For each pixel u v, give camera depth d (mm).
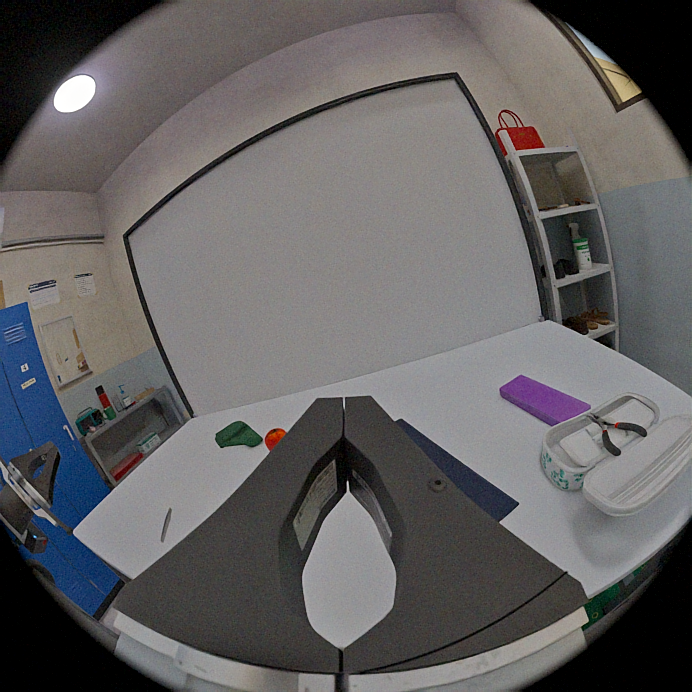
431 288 841
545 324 760
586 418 306
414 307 868
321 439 70
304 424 76
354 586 248
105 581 668
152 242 937
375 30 988
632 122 363
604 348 475
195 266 939
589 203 929
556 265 1061
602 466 200
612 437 233
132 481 661
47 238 1110
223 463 659
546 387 439
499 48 799
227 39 828
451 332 872
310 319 932
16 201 719
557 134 931
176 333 1041
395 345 914
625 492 136
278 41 1019
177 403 2097
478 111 610
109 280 1833
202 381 1089
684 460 93
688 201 283
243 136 1381
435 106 647
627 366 372
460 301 838
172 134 1408
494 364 671
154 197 1583
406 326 890
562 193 1156
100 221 1712
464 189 728
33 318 1024
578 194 1047
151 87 923
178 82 1029
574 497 229
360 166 758
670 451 124
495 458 375
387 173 753
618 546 125
